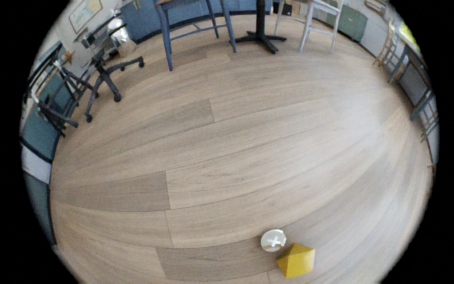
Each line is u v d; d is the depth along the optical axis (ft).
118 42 3.177
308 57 2.194
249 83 1.797
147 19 3.719
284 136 1.345
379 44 2.197
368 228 0.601
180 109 1.675
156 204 1.100
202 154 1.335
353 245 0.576
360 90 1.659
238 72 1.956
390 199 0.621
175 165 1.299
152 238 0.909
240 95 1.688
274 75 1.864
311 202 0.981
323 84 1.729
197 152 1.350
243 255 0.821
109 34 2.546
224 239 0.916
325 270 0.532
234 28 3.403
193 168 1.269
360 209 0.782
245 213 1.023
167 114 1.660
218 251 0.857
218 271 0.741
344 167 1.075
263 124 1.441
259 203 1.054
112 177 1.264
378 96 1.575
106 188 1.184
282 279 0.612
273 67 1.982
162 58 2.708
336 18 1.352
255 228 0.945
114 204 1.078
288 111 1.500
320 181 1.062
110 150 1.484
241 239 0.905
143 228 0.960
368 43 3.095
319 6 1.186
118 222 0.961
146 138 1.507
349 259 0.484
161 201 1.116
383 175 0.853
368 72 2.098
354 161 1.078
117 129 1.673
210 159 1.301
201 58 2.346
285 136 1.344
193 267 0.763
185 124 1.542
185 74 2.097
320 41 2.896
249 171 1.208
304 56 2.210
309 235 0.821
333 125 1.345
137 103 1.900
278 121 1.443
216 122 1.510
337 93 1.618
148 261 0.749
